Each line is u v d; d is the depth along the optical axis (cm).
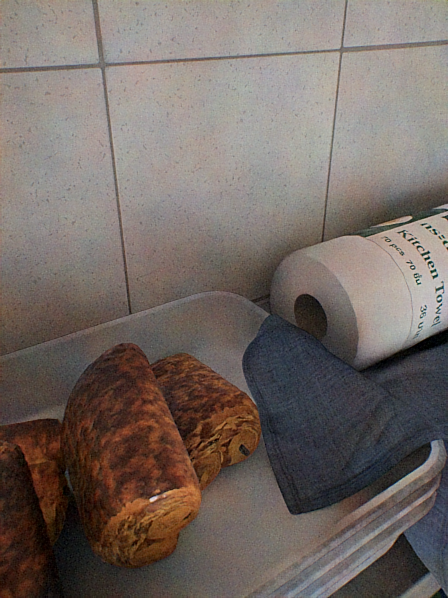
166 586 25.7
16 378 34.3
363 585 28.8
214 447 30.1
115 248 37.3
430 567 28.7
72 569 26.4
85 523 24.4
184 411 30.2
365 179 49.6
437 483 26.9
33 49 29.4
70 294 36.7
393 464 28.3
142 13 31.9
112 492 22.0
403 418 28.9
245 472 31.8
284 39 38.4
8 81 29.3
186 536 28.0
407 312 40.7
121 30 31.6
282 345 35.7
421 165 53.6
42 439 28.4
